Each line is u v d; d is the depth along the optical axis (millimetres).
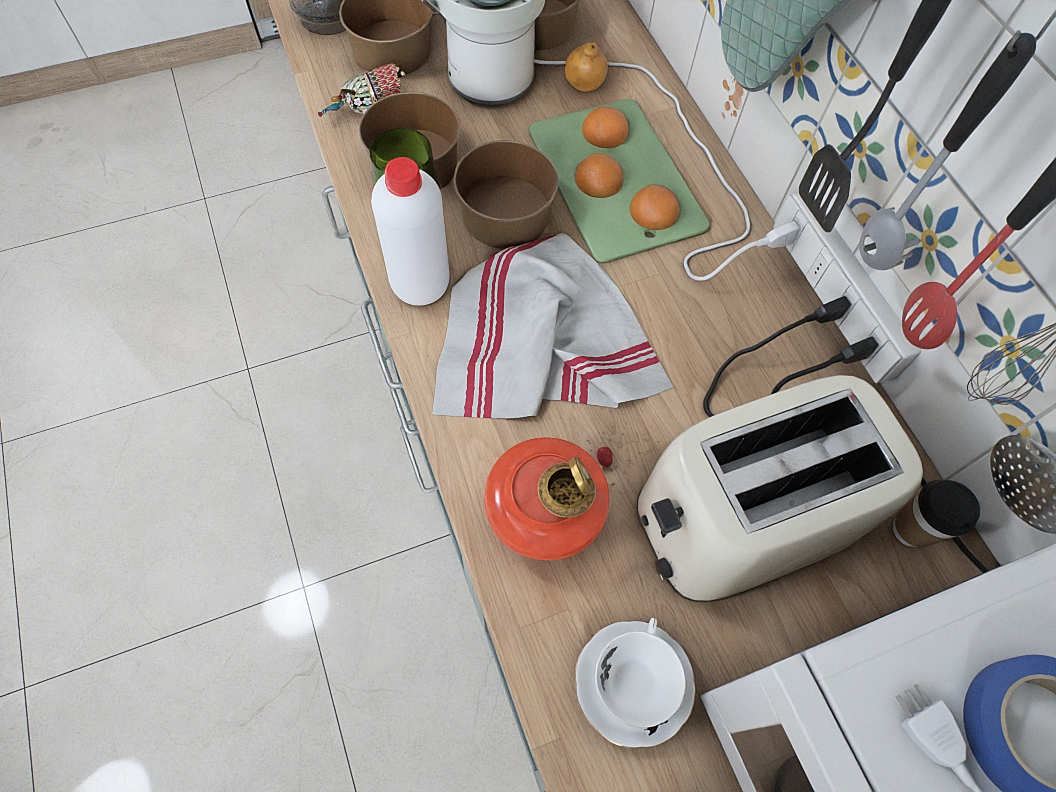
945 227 851
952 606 647
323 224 2202
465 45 1166
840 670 621
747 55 983
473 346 1055
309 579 1748
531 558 927
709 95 1231
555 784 818
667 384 1038
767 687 645
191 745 1588
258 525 1801
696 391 1036
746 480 776
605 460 968
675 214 1143
